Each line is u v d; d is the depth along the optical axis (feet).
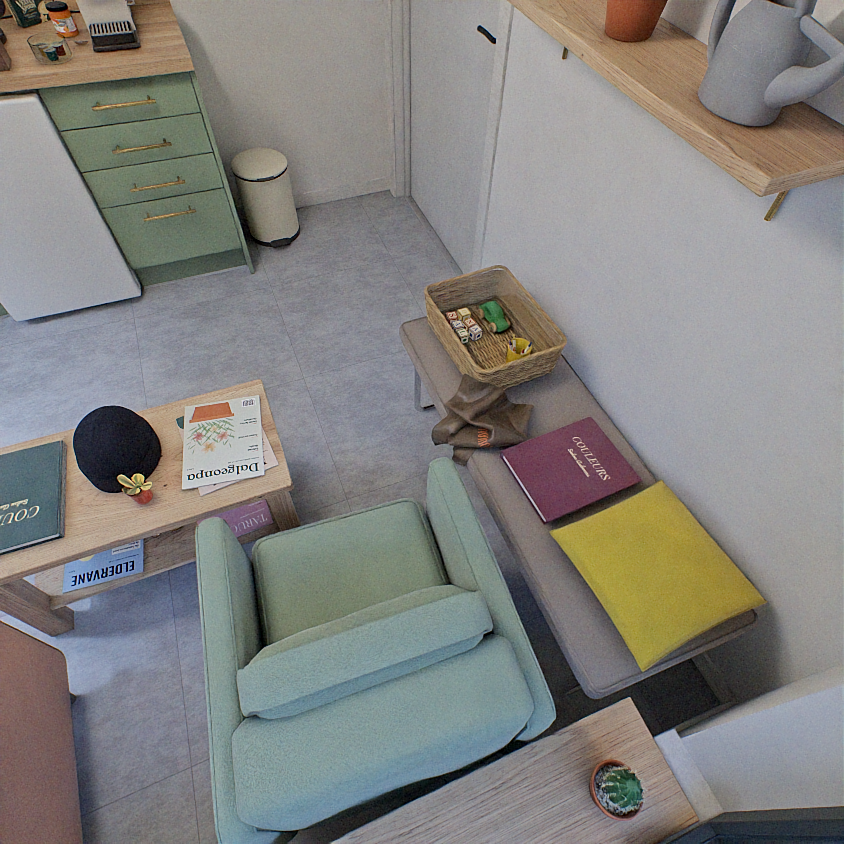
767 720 2.901
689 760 3.706
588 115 4.541
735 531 4.348
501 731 3.035
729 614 3.986
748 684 4.773
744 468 4.066
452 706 3.030
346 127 9.005
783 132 2.784
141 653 5.349
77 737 4.948
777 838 2.863
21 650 4.212
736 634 4.152
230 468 4.885
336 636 3.087
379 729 2.962
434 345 5.791
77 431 4.546
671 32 3.495
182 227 7.688
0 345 7.671
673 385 4.506
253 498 4.780
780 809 3.007
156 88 6.388
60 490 4.689
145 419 4.966
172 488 4.802
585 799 3.509
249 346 7.741
